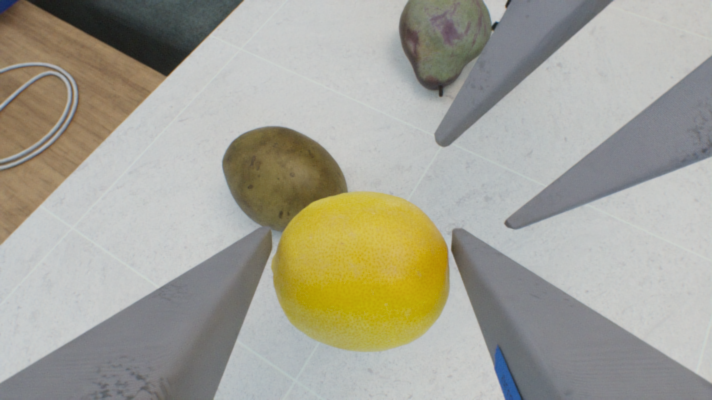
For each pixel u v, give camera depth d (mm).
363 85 397
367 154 364
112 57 496
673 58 392
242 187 289
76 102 466
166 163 371
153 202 355
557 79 388
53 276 331
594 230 324
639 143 120
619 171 123
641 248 316
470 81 146
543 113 373
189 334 93
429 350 293
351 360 293
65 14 921
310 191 282
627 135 122
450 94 387
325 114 384
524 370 91
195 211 349
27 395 73
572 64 395
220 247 334
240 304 123
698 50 394
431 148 363
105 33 875
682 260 311
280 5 449
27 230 349
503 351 104
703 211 326
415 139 368
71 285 327
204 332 96
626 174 122
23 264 336
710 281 303
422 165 356
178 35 727
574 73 390
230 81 407
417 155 361
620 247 317
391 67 404
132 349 86
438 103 383
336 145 369
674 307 297
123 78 481
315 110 387
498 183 345
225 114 390
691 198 331
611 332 94
